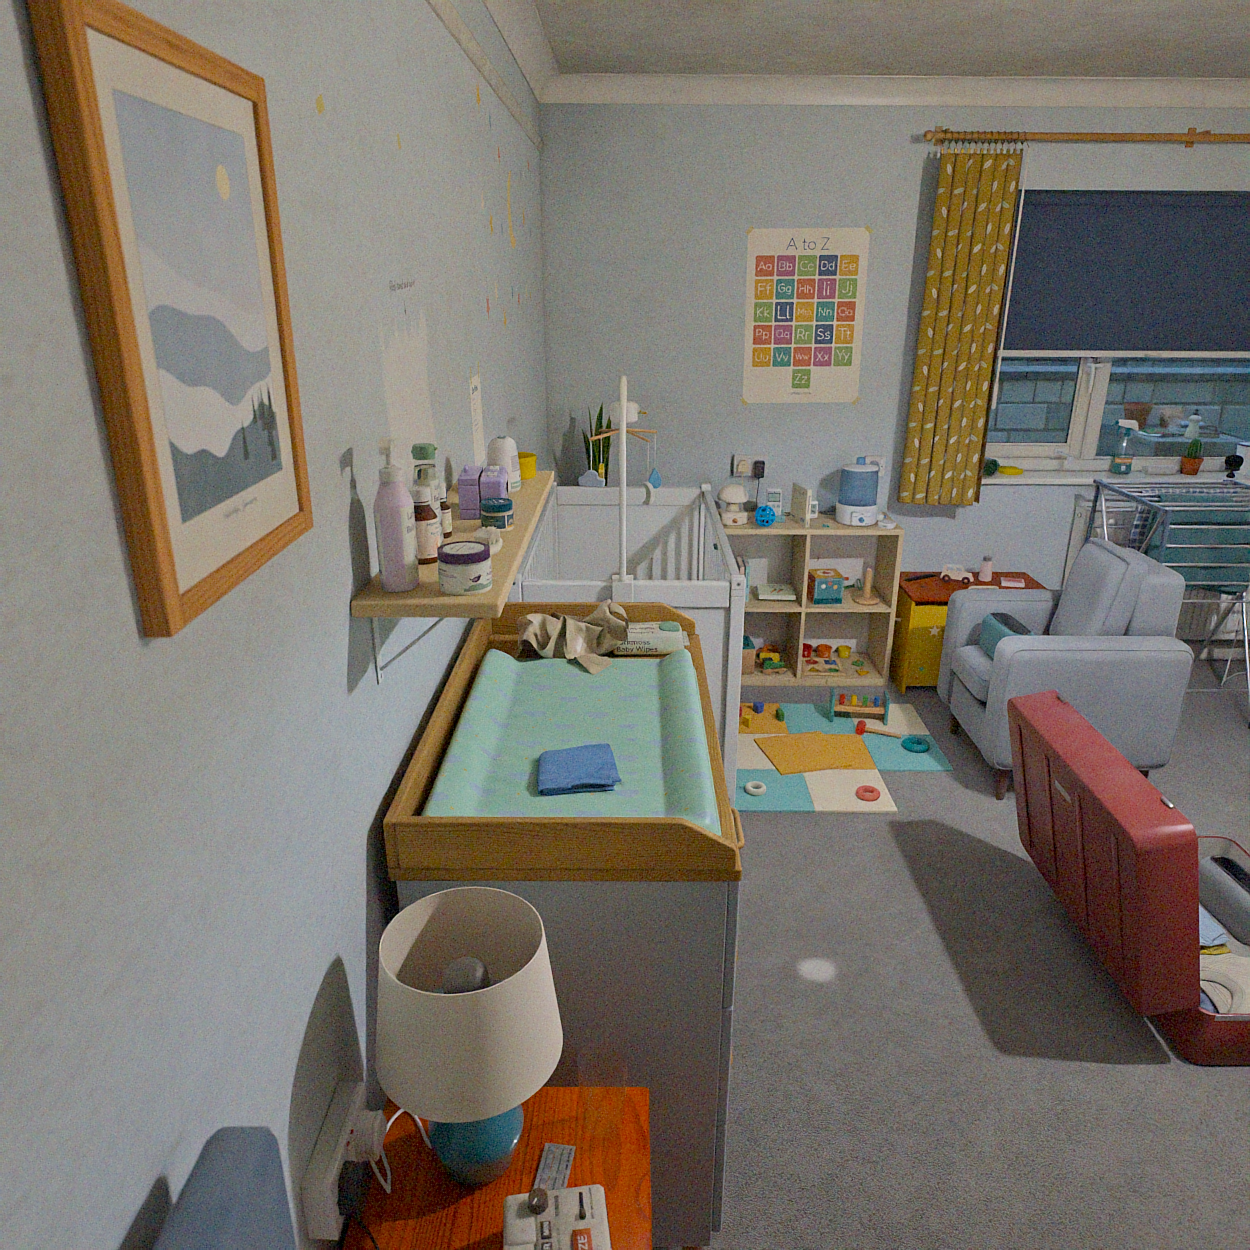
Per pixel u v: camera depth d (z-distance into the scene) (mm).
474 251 2191
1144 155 3697
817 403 4032
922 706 3943
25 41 573
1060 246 3848
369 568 1327
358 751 1278
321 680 1124
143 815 715
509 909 1236
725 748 2772
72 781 624
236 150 835
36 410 585
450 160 1900
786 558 4249
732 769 2796
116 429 661
